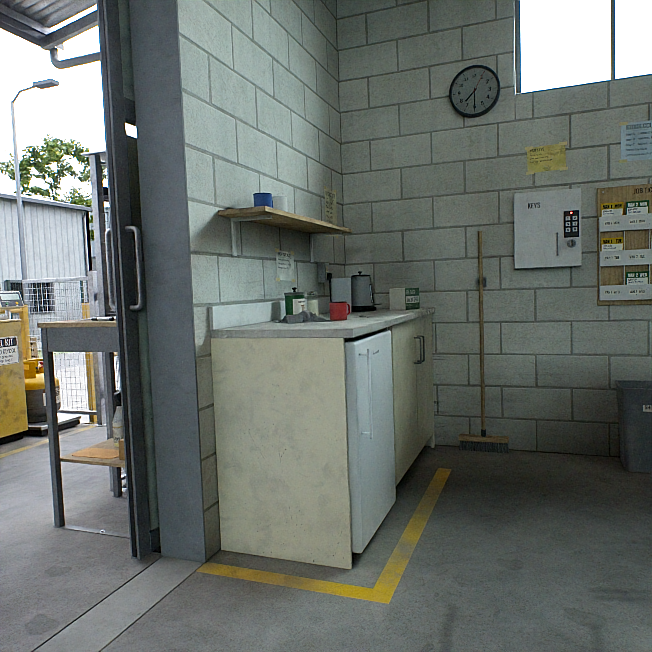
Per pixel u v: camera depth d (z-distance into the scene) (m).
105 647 1.695
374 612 1.817
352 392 2.090
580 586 1.926
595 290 3.271
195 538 2.194
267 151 2.733
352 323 2.306
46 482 3.215
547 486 2.869
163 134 2.105
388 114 3.616
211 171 2.265
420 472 3.154
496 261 3.451
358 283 3.396
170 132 2.093
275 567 2.135
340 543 2.105
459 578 2.007
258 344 2.163
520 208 3.284
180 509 2.208
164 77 2.084
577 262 3.199
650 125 3.108
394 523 2.490
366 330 2.177
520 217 3.288
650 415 2.970
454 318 3.566
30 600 1.964
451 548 2.236
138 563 2.206
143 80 2.118
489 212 3.444
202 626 1.775
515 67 3.412
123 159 2.129
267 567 2.137
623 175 3.174
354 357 2.080
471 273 3.509
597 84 3.187
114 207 2.102
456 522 2.477
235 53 2.453
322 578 2.041
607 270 3.228
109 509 2.775
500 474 3.073
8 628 1.802
